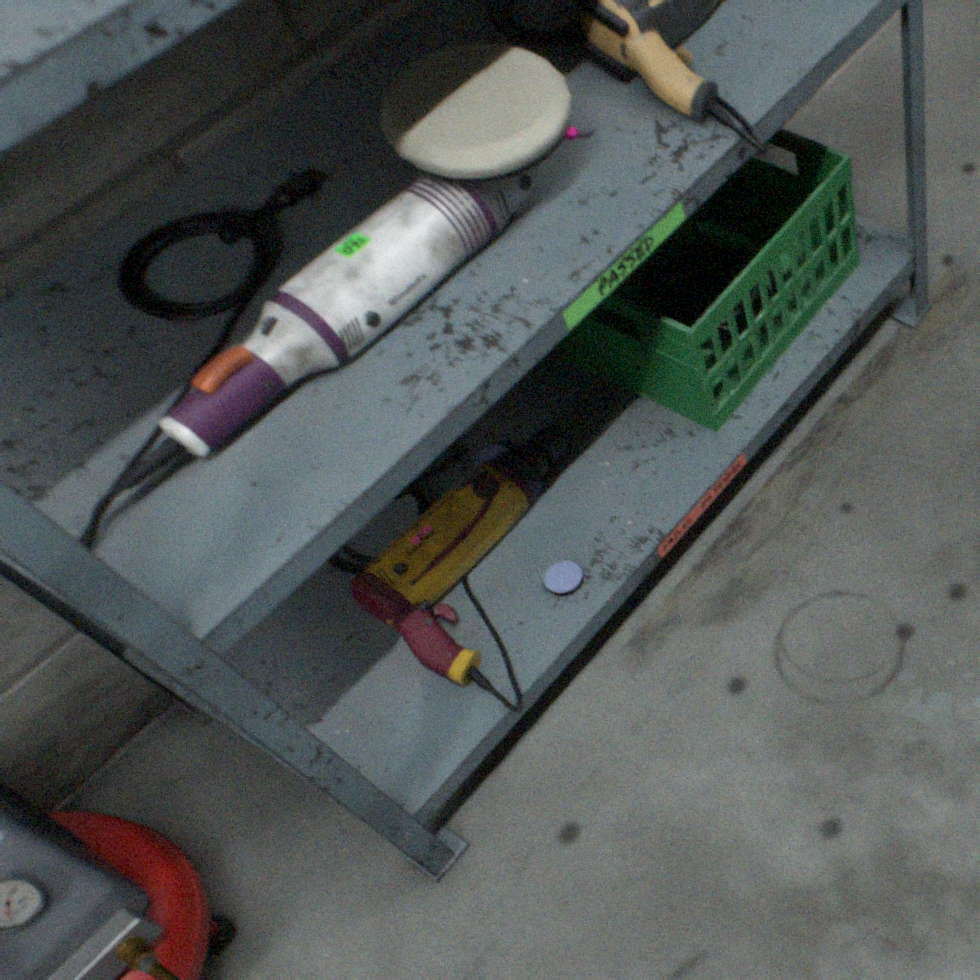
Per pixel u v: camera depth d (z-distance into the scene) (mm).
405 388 1141
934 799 1538
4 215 1185
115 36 744
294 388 1143
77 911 1198
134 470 1046
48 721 1484
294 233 1248
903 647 1651
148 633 956
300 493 1080
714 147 1309
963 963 1431
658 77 1301
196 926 1345
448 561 1496
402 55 1392
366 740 1441
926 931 1452
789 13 1425
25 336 1178
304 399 1136
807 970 1431
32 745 1482
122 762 1587
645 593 1705
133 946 1231
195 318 1180
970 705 1605
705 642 1662
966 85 2262
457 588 1548
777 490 1793
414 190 1165
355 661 1496
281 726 1131
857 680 1627
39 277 1217
